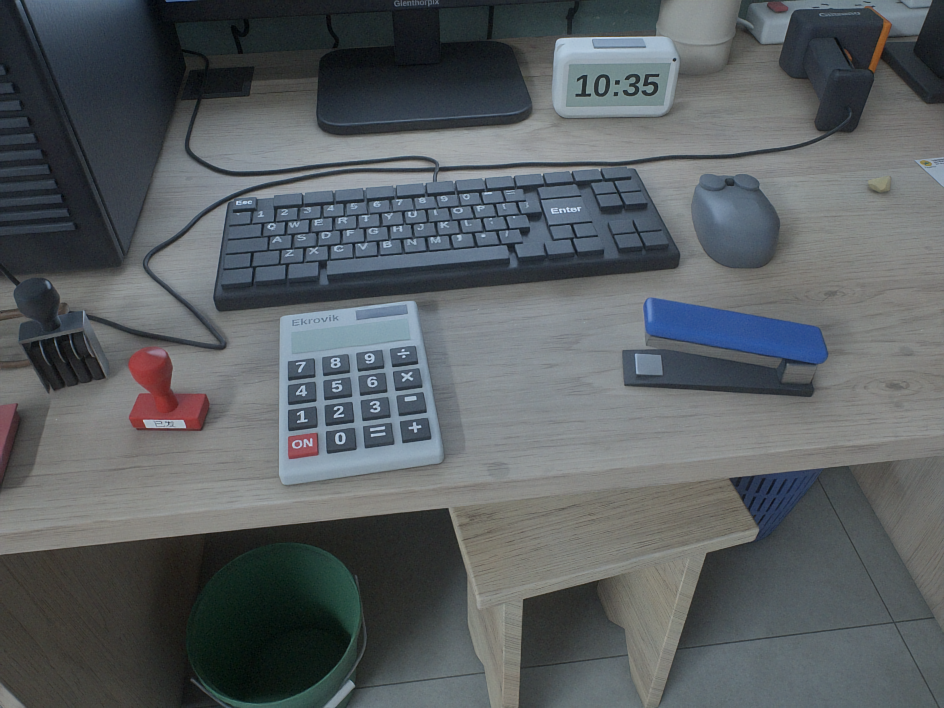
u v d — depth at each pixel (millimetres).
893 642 1173
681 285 607
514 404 521
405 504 483
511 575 761
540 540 789
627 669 1147
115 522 461
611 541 787
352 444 476
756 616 1204
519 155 746
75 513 462
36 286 481
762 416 511
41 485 477
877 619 1199
